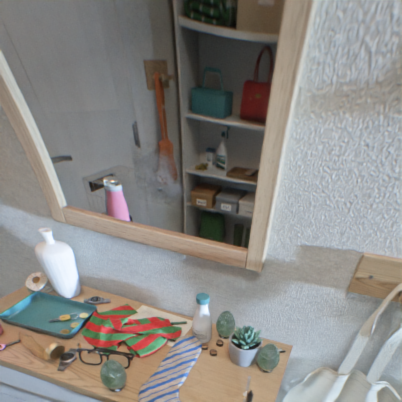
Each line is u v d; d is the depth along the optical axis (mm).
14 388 808
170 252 785
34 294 879
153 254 808
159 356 759
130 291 927
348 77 498
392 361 766
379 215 576
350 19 480
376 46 483
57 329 802
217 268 766
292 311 770
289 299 751
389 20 474
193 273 801
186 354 757
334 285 689
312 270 684
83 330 793
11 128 742
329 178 566
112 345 757
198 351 768
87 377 694
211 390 690
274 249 683
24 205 861
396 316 688
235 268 748
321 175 567
